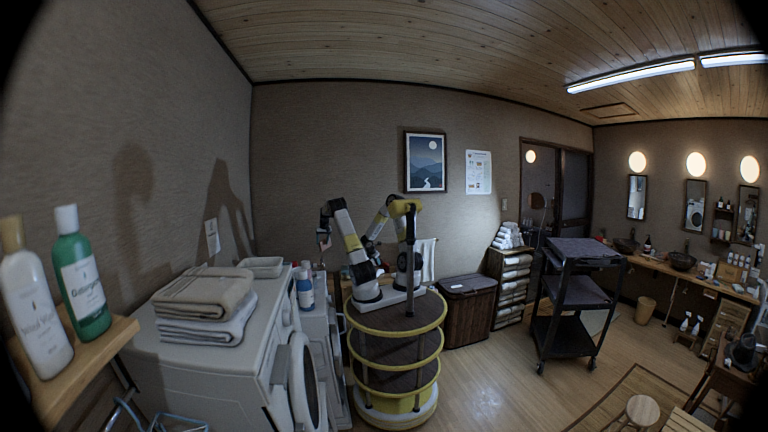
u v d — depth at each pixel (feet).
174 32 1.728
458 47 4.272
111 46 0.816
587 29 2.517
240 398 1.151
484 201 7.593
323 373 3.638
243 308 1.633
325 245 6.033
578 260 4.537
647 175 6.127
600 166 8.627
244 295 1.597
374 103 6.360
